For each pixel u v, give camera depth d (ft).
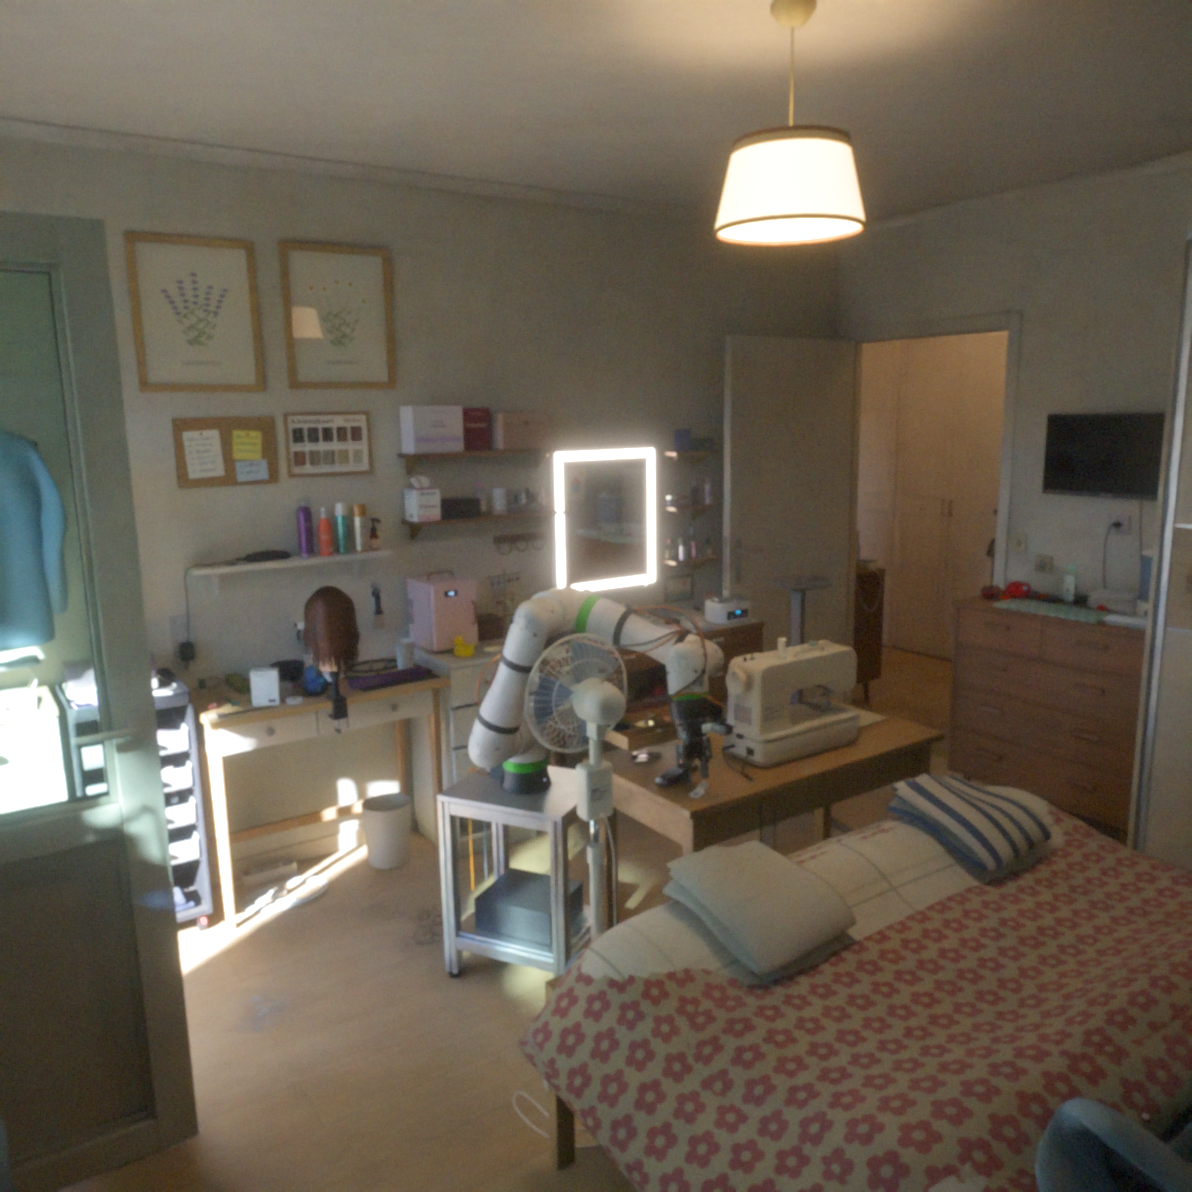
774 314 15.788
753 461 15.119
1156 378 12.431
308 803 12.515
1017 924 7.045
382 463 12.419
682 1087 5.606
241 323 11.193
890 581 22.846
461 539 13.202
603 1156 7.472
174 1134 7.628
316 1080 8.383
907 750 9.343
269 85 8.786
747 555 15.322
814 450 15.977
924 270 15.053
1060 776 12.502
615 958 6.429
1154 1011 5.538
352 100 9.243
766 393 15.094
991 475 20.354
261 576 11.766
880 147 11.244
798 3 7.066
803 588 12.055
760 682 8.615
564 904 9.143
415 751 13.066
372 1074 8.447
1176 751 10.869
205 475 11.199
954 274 14.633
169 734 10.254
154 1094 7.496
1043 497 13.882
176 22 7.354
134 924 7.238
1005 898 7.426
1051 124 10.438
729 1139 5.221
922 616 22.214
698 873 6.784
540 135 10.518
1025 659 12.716
